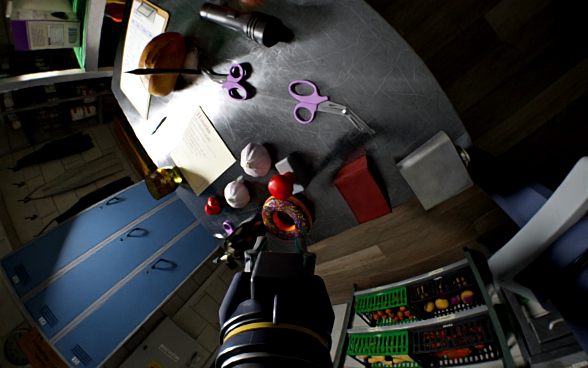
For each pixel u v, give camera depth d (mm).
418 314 1065
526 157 563
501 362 413
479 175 323
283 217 365
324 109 238
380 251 1278
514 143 584
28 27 158
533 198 160
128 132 1809
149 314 857
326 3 175
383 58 181
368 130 224
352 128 238
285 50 227
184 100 349
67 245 694
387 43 171
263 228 367
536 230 81
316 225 337
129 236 1040
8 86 176
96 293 698
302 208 306
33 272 469
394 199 252
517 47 401
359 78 205
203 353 1180
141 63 252
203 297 1519
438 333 698
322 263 1605
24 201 716
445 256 1038
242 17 193
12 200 635
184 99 348
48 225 812
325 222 326
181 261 1225
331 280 1662
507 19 370
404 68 175
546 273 63
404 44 162
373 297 1331
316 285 112
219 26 245
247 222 357
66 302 541
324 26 191
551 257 63
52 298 491
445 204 919
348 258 1445
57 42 254
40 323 376
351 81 211
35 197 810
